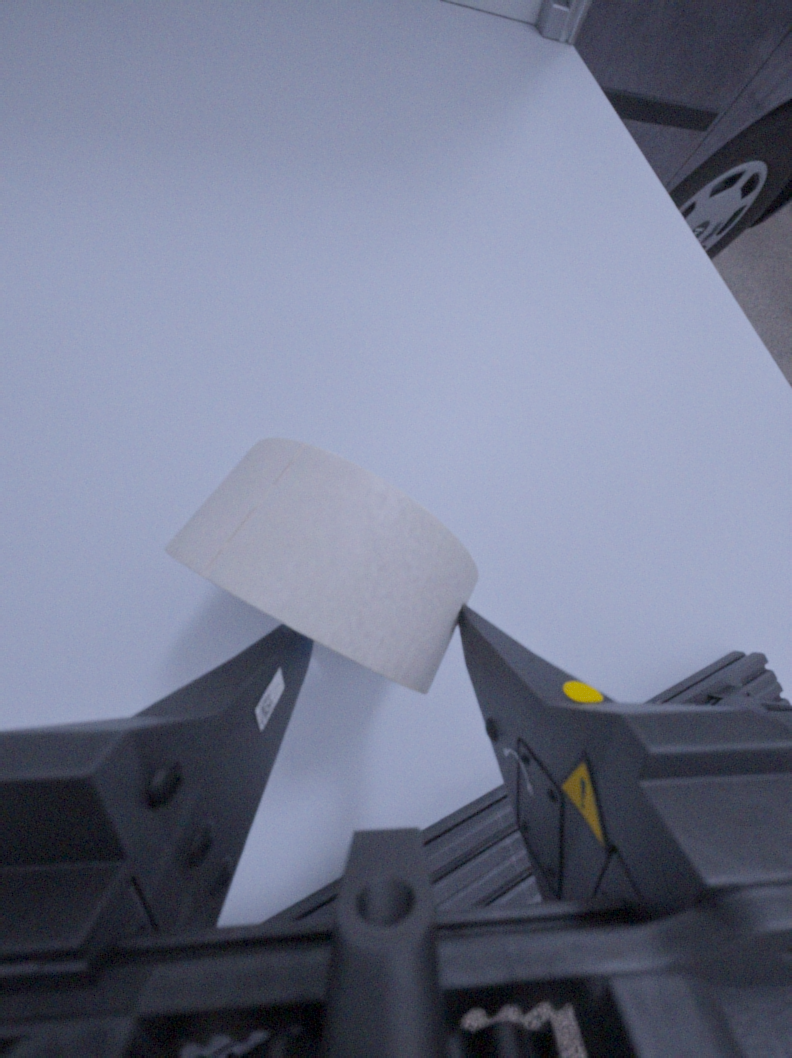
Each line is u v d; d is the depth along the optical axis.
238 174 0.269
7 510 0.169
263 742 0.082
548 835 0.069
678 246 0.402
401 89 0.357
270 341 0.233
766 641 0.263
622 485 0.273
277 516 0.091
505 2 0.453
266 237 0.258
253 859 0.154
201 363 0.216
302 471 0.098
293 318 0.243
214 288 0.234
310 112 0.311
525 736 0.076
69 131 0.242
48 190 0.225
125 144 0.251
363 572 0.091
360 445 0.227
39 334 0.197
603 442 0.281
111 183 0.238
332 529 0.091
